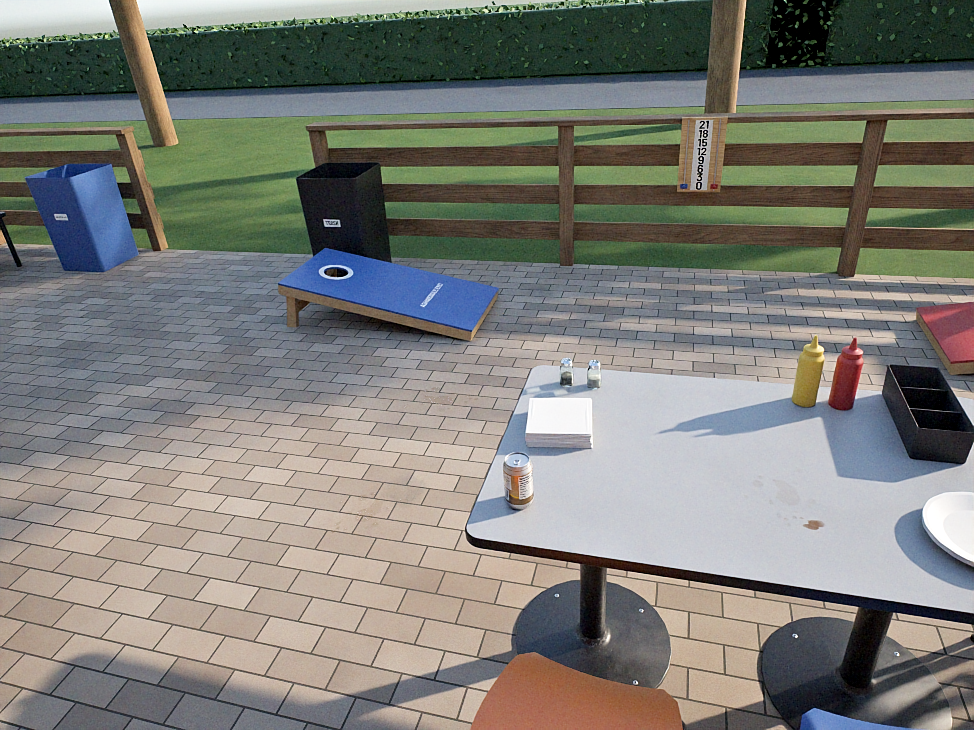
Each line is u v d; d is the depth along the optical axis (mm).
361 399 3379
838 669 1873
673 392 1890
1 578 2458
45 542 2611
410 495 2709
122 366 3871
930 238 4132
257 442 3109
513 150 4559
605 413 1822
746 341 3635
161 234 5670
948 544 1307
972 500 1411
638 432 1736
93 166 5353
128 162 5339
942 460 1551
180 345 4062
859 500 1464
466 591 2259
